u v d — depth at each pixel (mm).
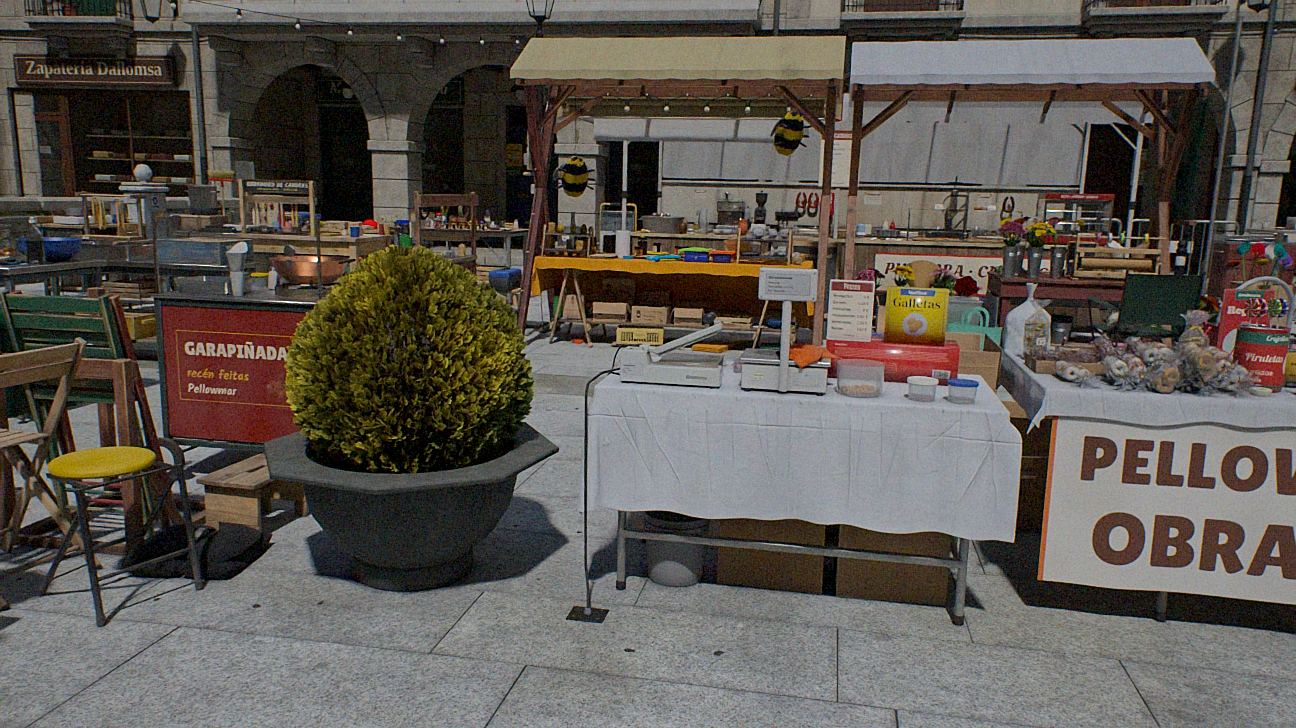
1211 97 13995
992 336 7470
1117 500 3095
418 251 3248
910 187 12109
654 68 7659
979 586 3447
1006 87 7551
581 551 3679
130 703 2564
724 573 3395
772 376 3104
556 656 2855
